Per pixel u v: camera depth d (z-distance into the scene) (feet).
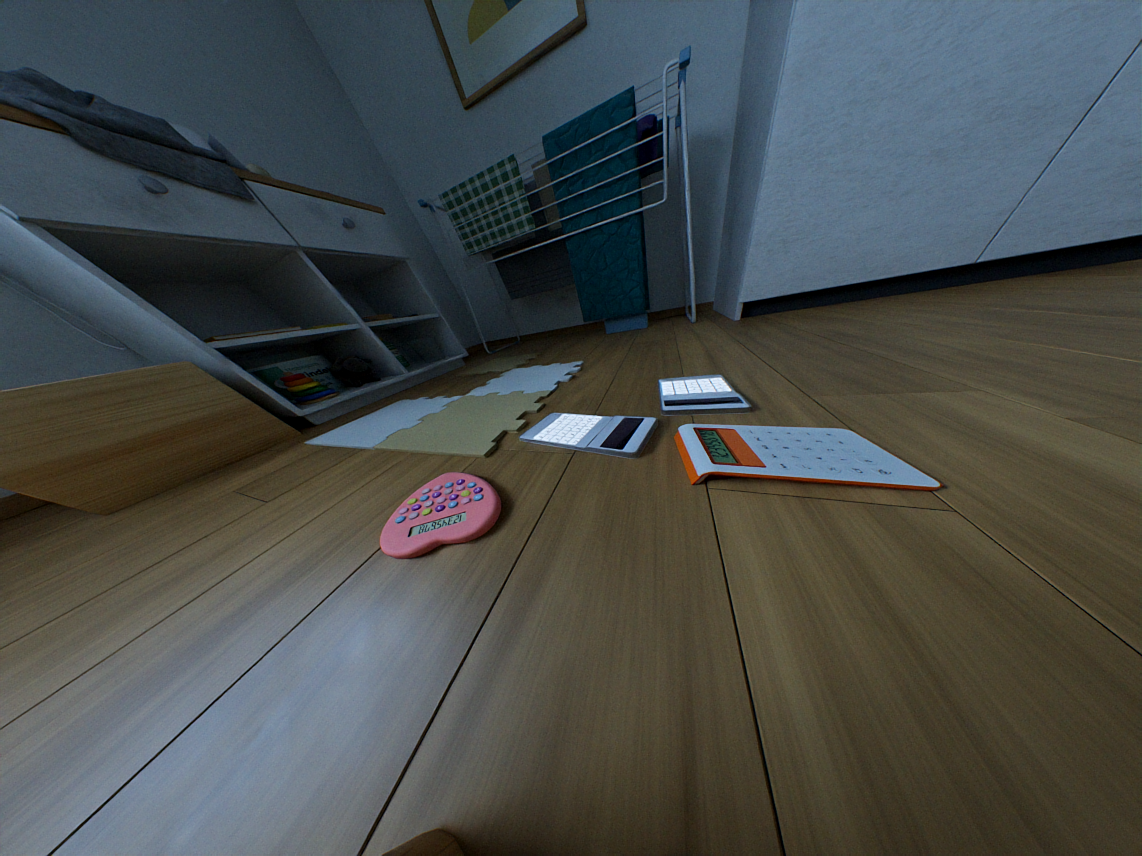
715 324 3.045
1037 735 0.294
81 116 1.340
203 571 0.840
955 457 0.661
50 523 1.491
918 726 0.315
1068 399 0.769
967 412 0.805
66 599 0.849
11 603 0.887
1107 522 0.467
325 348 3.177
